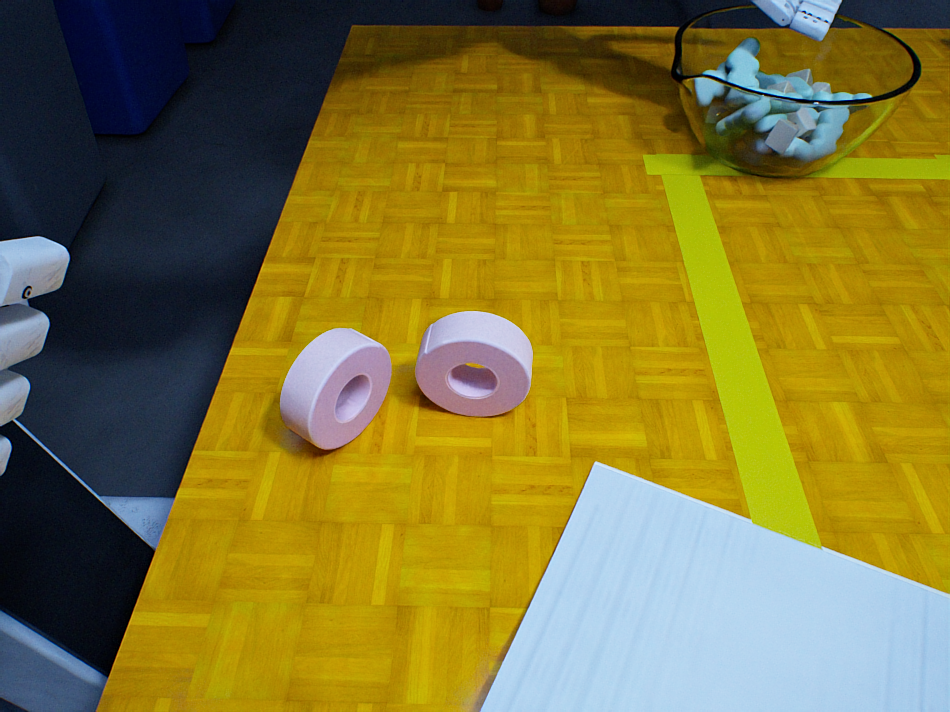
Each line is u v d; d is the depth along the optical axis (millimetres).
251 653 345
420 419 445
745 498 404
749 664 335
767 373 470
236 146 2207
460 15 2930
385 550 382
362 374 410
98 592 500
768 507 399
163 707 327
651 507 397
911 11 1309
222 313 1674
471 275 542
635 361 479
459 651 345
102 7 1932
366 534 389
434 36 855
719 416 445
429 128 700
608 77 776
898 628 348
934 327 500
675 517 392
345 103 737
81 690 503
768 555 376
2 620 428
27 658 462
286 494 407
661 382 465
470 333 400
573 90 755
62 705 528
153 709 327
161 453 1393
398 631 352
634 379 467
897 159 655
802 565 372
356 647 346
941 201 608
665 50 824
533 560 378
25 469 453
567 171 644
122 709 327
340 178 638
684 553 377
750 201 609
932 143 675
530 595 364
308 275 544
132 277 1768
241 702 329
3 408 191
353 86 764
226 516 397
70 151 1804
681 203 607
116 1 1979
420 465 421
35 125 1633
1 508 431
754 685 328
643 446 429
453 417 446
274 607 361
